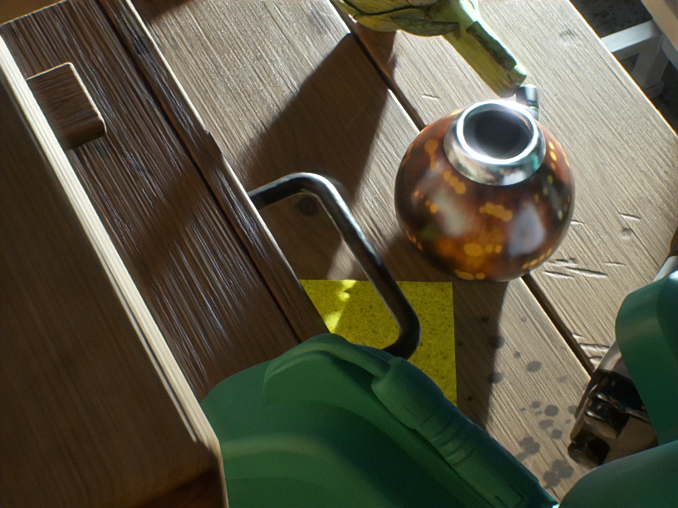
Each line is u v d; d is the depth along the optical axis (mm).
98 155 538
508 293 699
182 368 493
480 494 290
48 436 69
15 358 72
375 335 648
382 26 743
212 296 508
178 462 69
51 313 73
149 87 559
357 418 292
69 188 77
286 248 707
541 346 684
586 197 730
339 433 289
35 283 74
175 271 513
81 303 73
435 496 295
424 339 649
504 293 699
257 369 330
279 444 293
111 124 546
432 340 649
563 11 795
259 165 733
